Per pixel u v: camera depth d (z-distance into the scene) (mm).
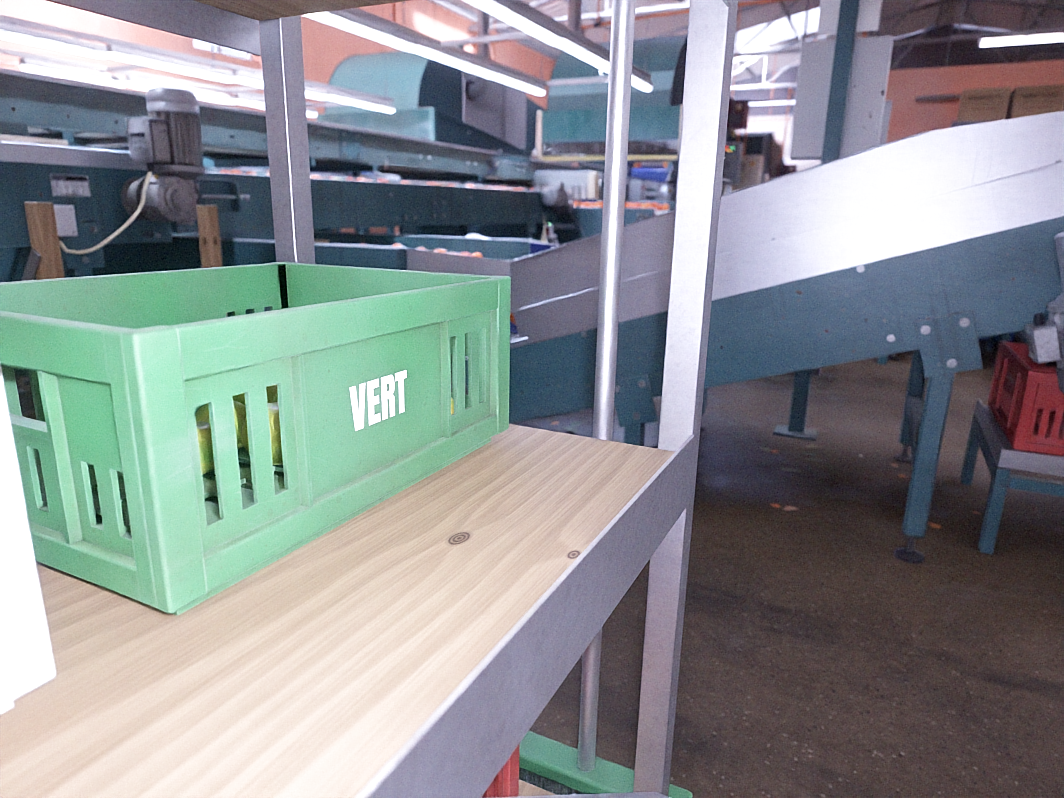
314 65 10779
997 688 1324
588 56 5658
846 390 3590
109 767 298
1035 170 1507
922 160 1648
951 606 1602
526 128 11431
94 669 361
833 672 1360
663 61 8419
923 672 1366
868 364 4242
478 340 669
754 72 22617
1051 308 1479
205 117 3157
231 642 386
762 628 1501
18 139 2434
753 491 2247
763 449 2646
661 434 716
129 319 646
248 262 2543
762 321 1831
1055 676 1362
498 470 649
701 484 2297
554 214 5101
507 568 472
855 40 2486
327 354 485
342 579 453
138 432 363
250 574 456
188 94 2159
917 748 1169
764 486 2291
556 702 1261
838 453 2627
